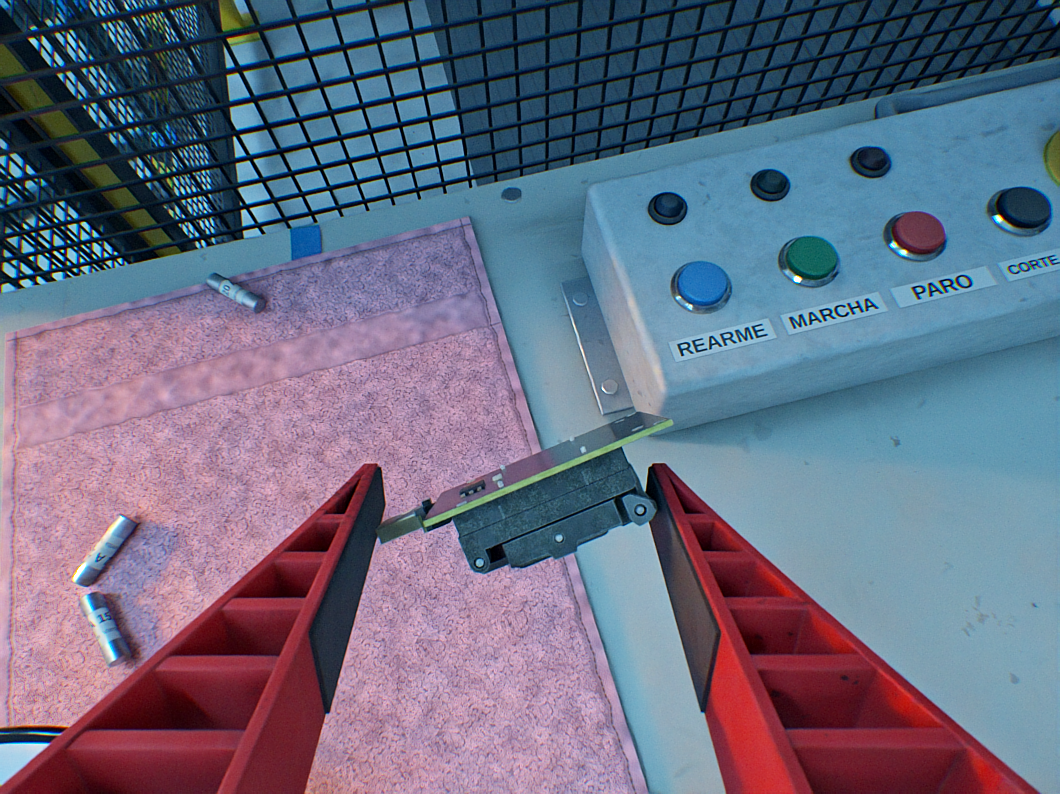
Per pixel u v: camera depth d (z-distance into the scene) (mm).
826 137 346
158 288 402
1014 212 314
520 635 314
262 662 113
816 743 97
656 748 296
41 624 325
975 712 297
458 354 372
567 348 375
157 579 331
